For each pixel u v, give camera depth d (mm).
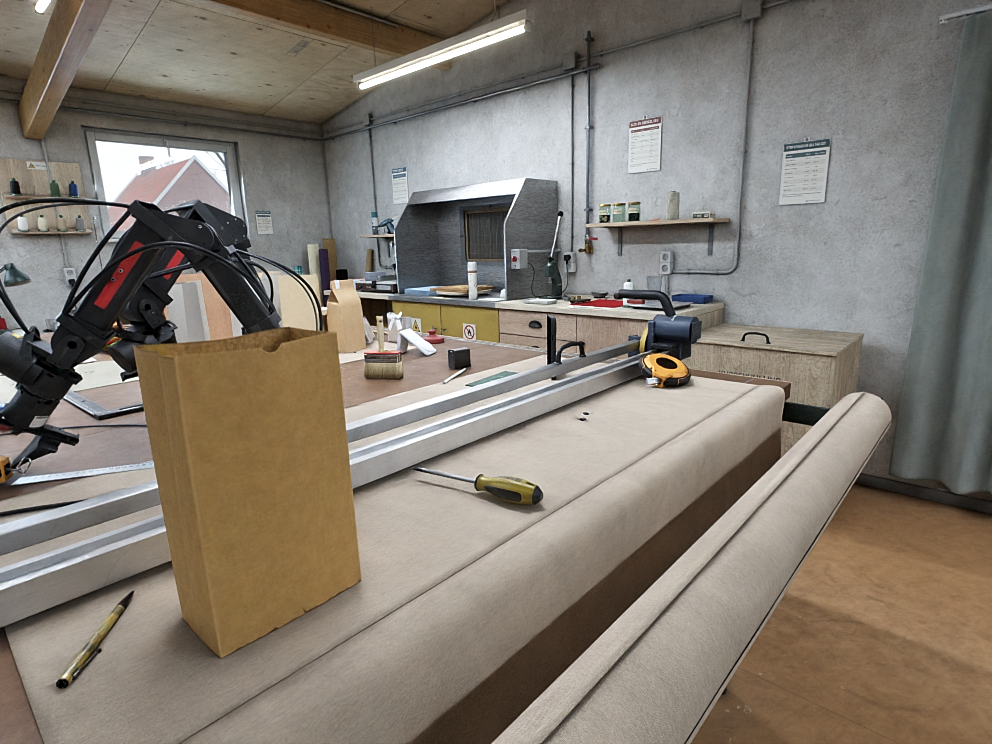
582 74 3468
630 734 412
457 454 975
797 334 2643
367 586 604
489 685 594
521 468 907
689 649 492
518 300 3527
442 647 533
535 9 3606
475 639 568
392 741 500
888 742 1401
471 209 4155
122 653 513
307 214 5470
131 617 564
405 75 4532
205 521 476
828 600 1949
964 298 2388
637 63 3220
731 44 2870
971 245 2339
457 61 4132
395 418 999
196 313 1574
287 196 5297
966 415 2376
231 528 492
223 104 4673
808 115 2700
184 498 477
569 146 3626
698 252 3186
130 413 1281
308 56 4072
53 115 3562
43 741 423
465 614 559
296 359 512
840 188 2668
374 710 478
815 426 1058
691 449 964
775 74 2762
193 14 3356
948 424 2507
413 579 614
